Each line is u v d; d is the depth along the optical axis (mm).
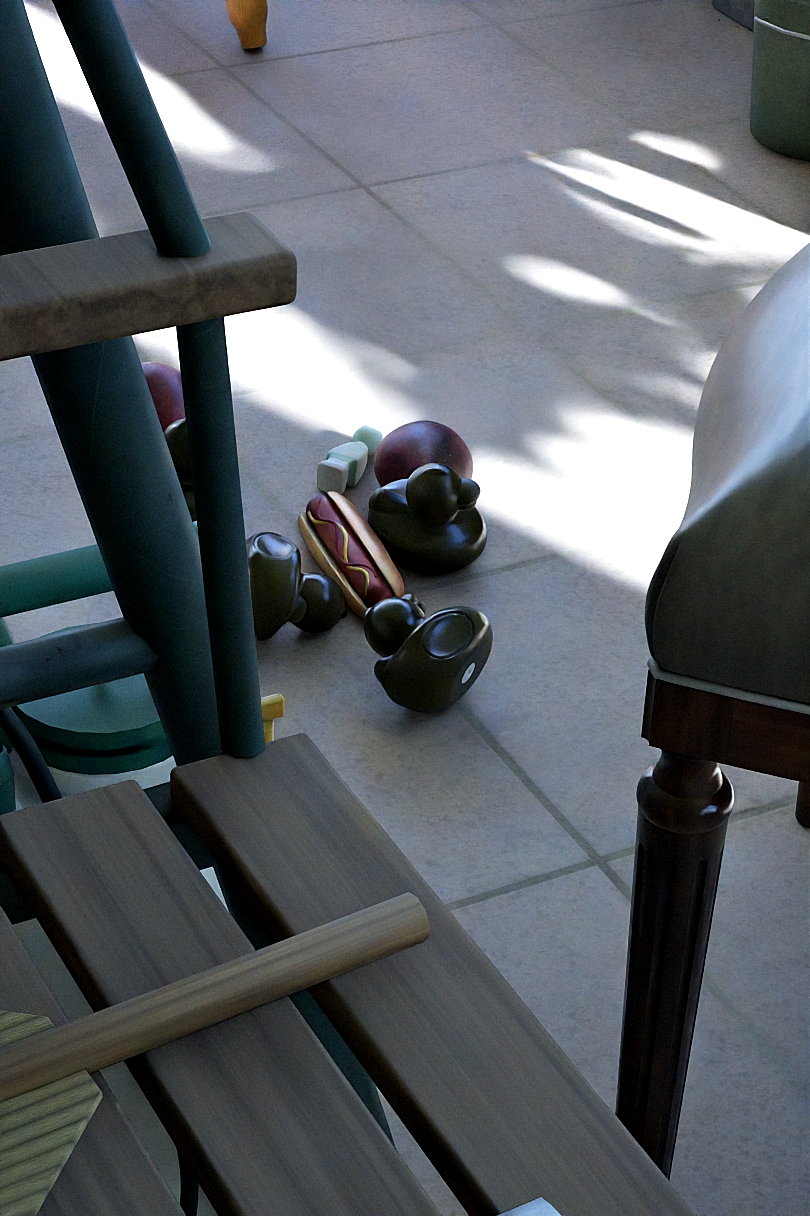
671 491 2076
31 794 1250
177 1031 855
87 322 851
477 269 2396
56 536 1984
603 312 2333
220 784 983
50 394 965
